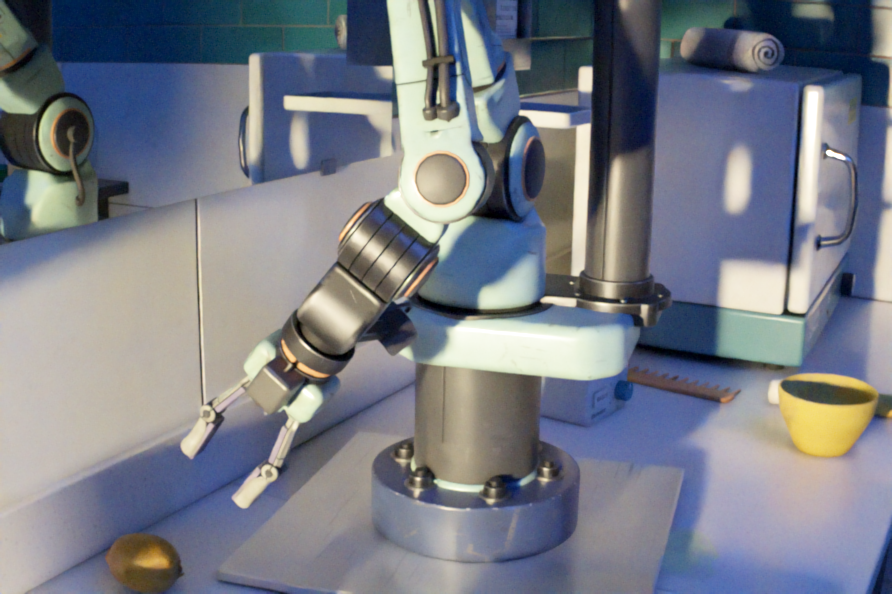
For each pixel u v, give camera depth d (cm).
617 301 90.5
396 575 87.1
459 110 65.5
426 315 88.6
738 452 115.3
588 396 121.0
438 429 91.5
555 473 94.1
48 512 84.4
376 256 67.0
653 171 90.6
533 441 93.4
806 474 109.7
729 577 89.4
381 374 127.8
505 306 88.5
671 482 105.2
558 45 162.1
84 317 87.3
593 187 90.9
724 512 101.4
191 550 91.9
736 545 94.9
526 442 92.5
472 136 65.6
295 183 110.5
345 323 69.3
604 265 91.3
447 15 65.8
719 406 128.7
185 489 99.5
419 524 89.9
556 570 88.4
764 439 118.9
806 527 98.1
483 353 87.6
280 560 88.7
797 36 174.5
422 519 89.7
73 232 85.0
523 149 86.9
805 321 136.6
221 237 101.5
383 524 93.0
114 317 90.4
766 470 110.8
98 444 90.4
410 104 65.9
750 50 140.7
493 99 83.1
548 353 86.3
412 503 89.9
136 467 93.3
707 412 126.8
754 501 103.7
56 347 84.9
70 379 86.7
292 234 111.2
